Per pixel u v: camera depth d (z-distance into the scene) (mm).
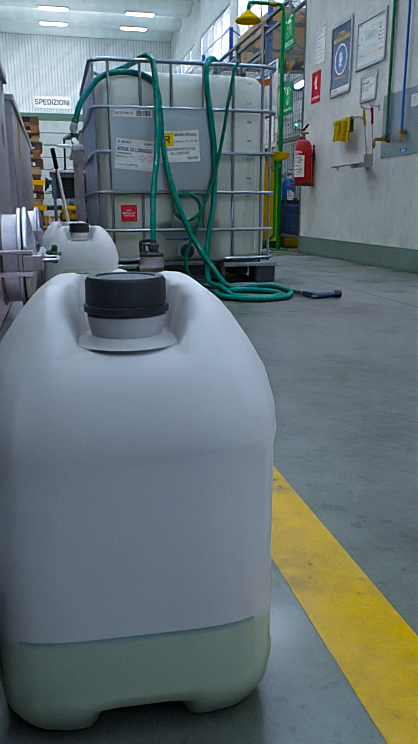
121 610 503
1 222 1624
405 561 809
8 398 460
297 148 5673
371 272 4322
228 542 507
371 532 881
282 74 6113
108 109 3165
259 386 498
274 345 2064
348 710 570
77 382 462
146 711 569
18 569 487
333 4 5182
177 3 22796
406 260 4331
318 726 553
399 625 684
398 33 4259
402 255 4378
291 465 1109
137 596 502
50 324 476
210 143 3304
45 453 459
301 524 902
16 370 465
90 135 3513
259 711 569
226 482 493
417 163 4132
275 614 704
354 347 2032
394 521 911
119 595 499
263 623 544
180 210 3280
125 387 466
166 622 512
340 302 2981
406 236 4314
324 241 5637
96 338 492
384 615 701
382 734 543
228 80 3307
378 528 891
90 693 516
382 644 655
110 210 3329
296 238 6358
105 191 3251
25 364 465
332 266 4757
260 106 3378
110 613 502
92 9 22747
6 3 22054
